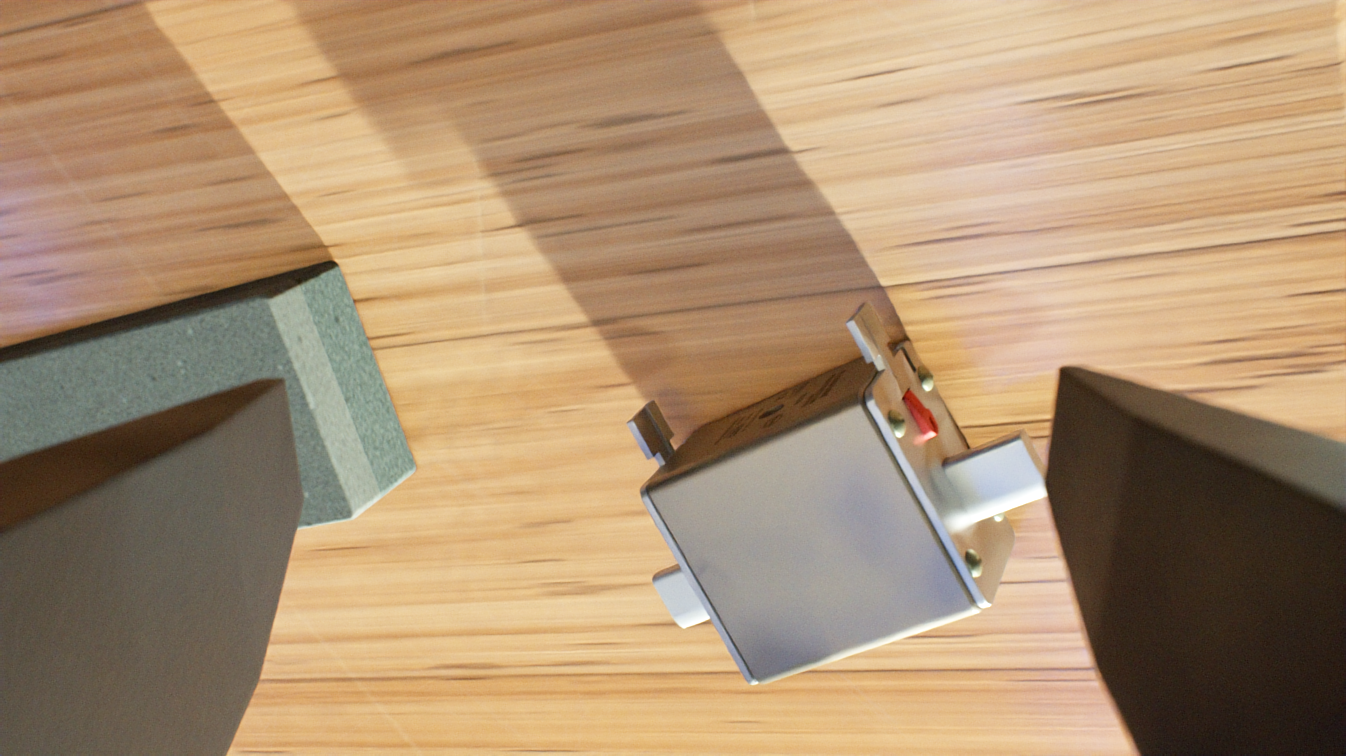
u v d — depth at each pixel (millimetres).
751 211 282
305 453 307
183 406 91
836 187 274
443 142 301
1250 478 73
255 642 93
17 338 360
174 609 81
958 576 259
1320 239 247
